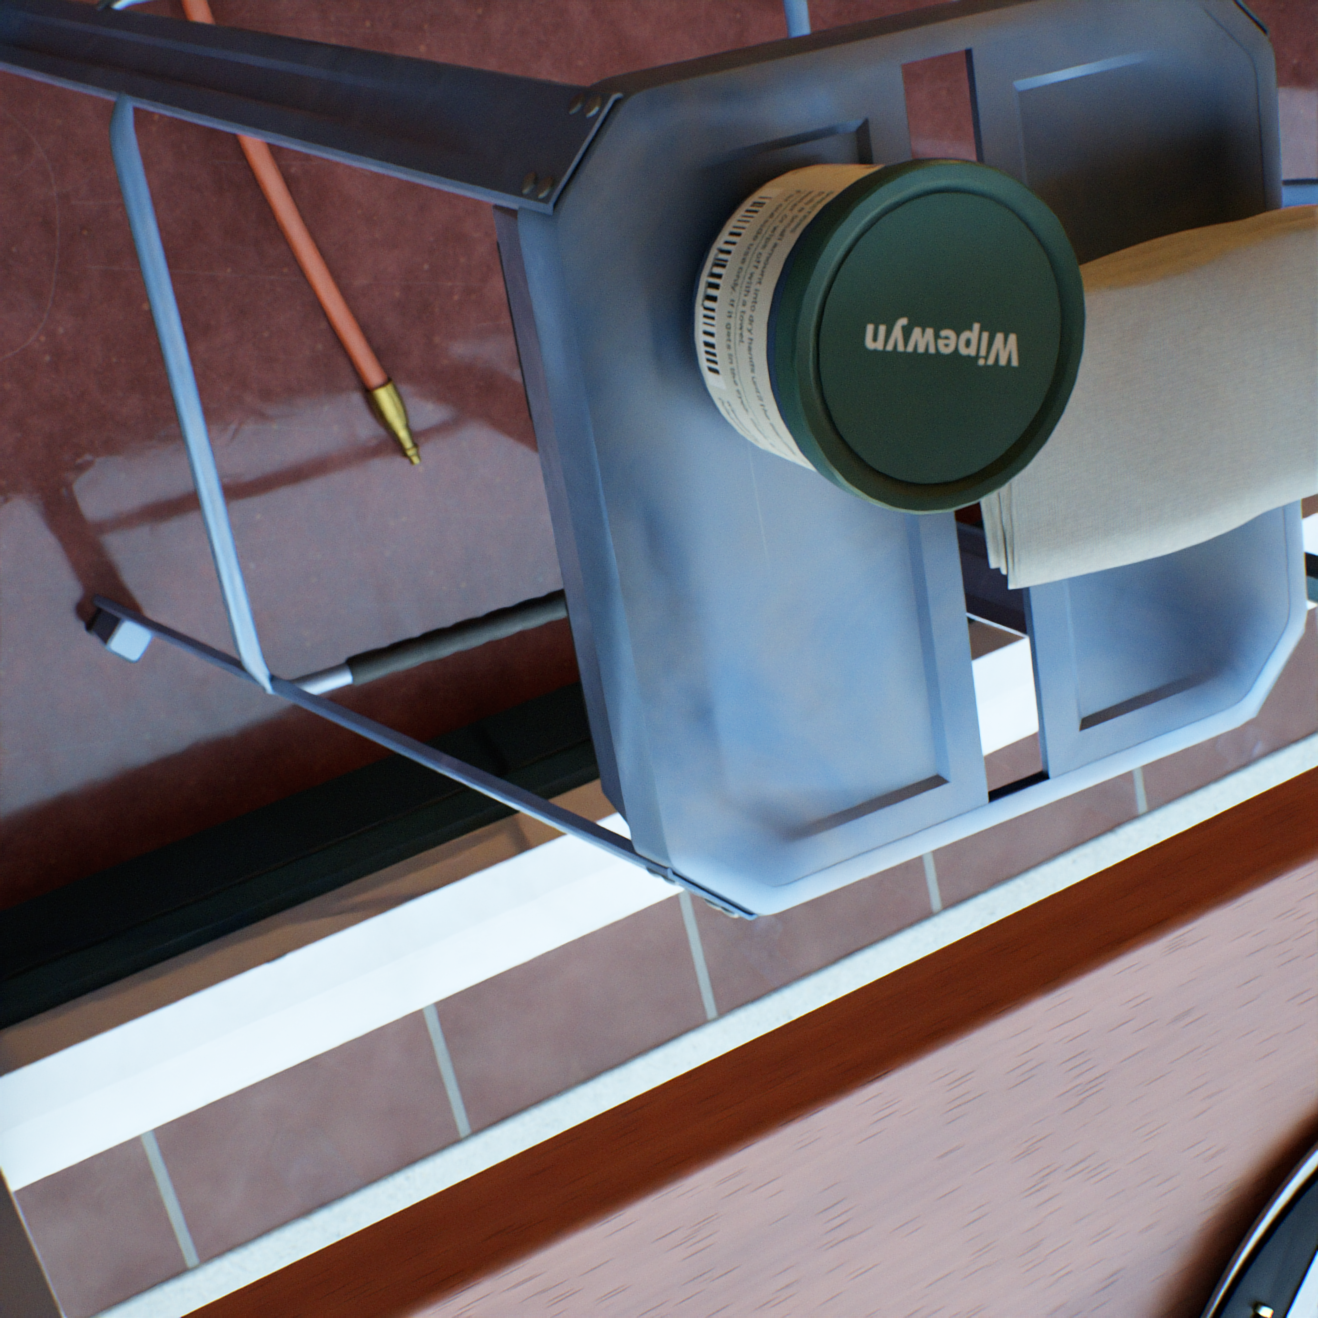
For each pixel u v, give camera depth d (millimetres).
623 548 738
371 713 1544
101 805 1468
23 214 1349
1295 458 834
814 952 1606
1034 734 1653
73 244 1367
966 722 826
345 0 1409
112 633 1390
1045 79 772
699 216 723
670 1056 1564
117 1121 1313
